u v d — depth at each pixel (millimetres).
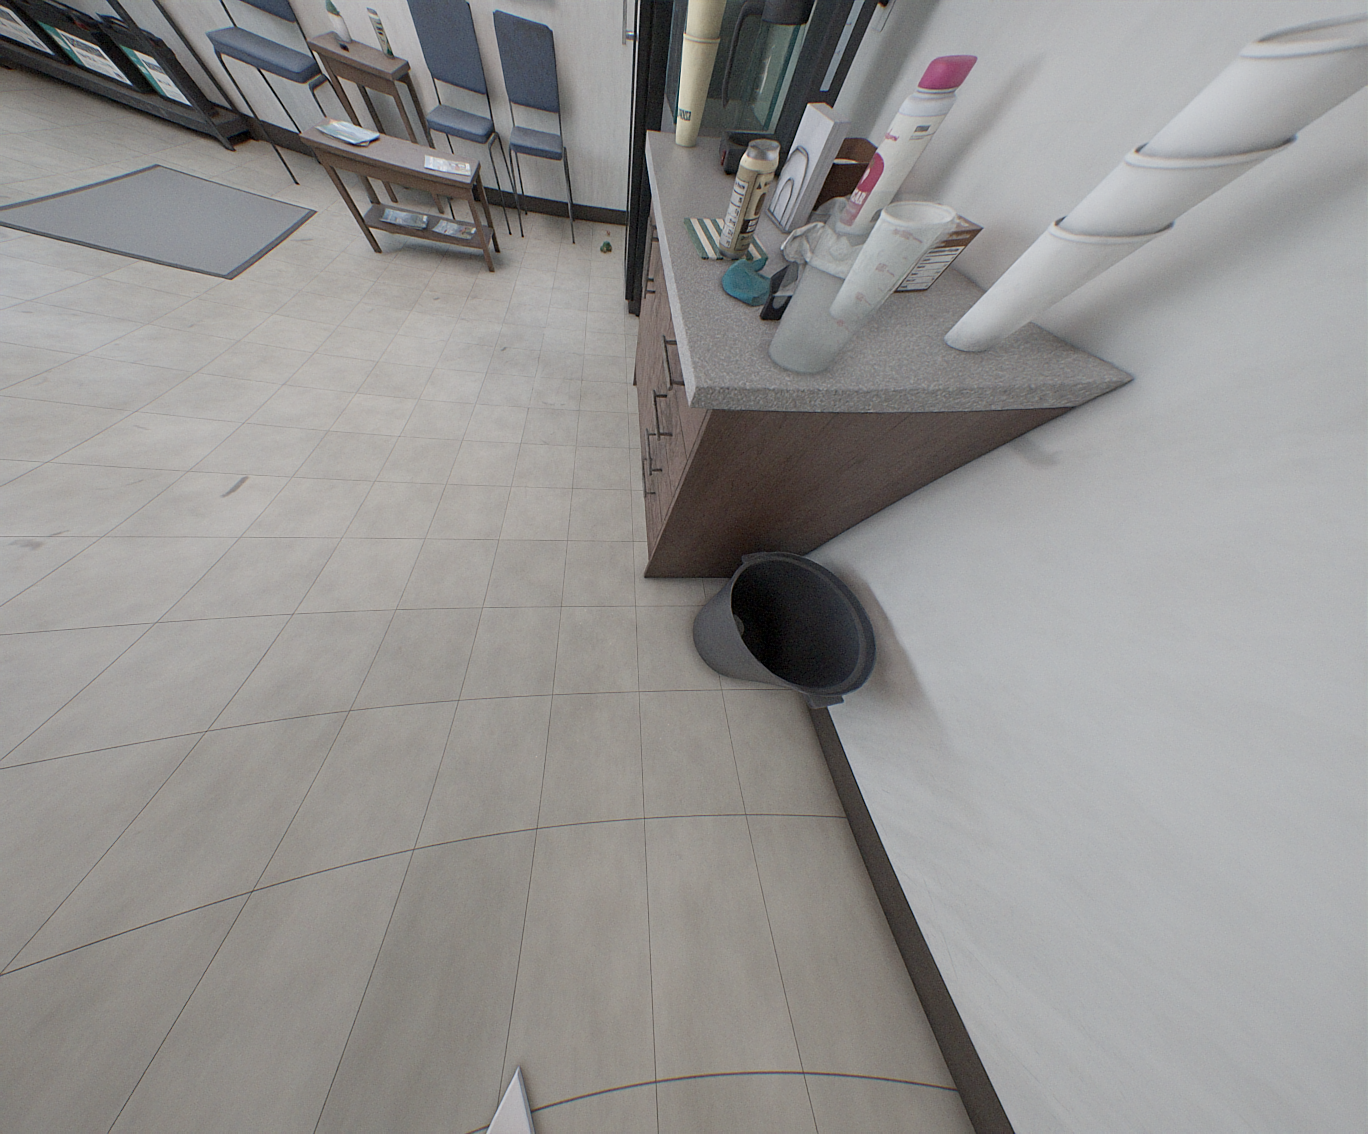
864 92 959
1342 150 415
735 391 430
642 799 863
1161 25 525
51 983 741
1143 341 471
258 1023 709
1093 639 489
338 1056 693
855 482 644
